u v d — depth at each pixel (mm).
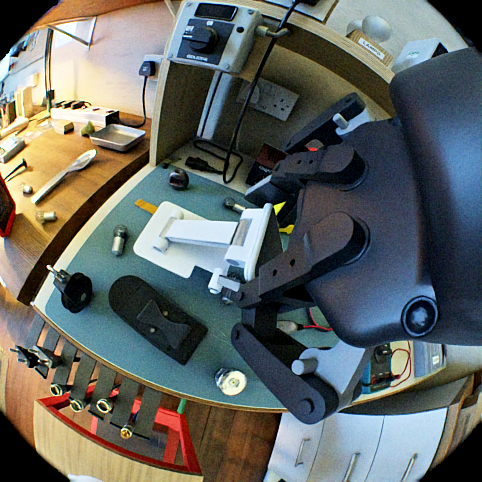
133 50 291
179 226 149
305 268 51
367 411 310
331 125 76
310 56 248
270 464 370
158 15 199
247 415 619
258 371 54
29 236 154
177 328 170
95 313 160
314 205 66
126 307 167
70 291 122
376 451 139
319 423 396
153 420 115
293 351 59
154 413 122
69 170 239
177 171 311
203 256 167
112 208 254
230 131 503
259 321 78
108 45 249
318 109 394
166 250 154
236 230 132
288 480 227
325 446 289
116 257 213
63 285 113
